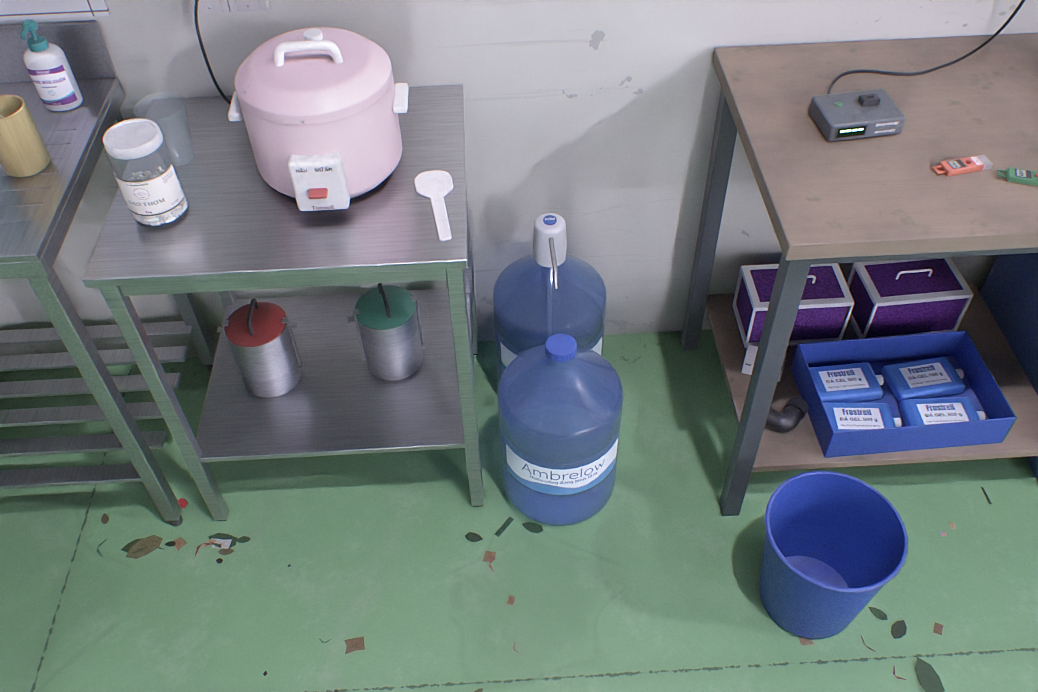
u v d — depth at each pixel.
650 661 1.903
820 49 1.879
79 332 1.670
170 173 1.583
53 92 1.754
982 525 2.101
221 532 2.134
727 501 2.085
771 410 2.056
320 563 2.074
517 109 1.988
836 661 1.894
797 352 2.136
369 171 1.628
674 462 2.238
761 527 2.111
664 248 2.307
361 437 2.011
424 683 1.882
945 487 2.173
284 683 1.889
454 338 1.731
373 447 1.992
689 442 2.278
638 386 2.403
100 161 2.030
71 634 1.972
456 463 2.251
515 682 1.879
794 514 1.953
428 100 1.892
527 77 1.932
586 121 2.020
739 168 2.136
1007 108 1.722
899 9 1.863
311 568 2.066
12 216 1.571
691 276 2.328
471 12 1.819
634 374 2.431
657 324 2.510
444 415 2.047
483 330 2.491
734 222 2.256
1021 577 2.012
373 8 1.803
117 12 1.782
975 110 1.720
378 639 1.949
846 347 2.149
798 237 1.490
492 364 2.466
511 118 2.004
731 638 1.933
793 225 1.510
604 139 2.057
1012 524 2.101
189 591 2.034
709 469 2.222
